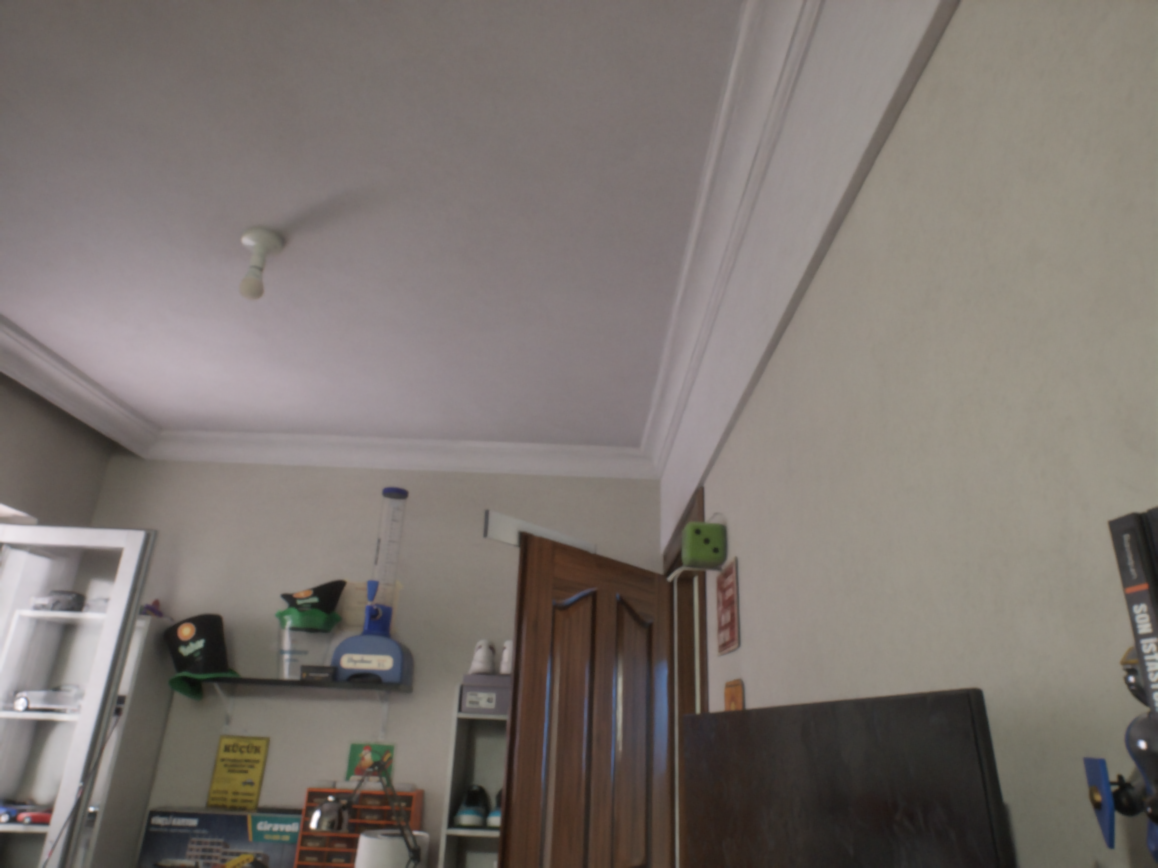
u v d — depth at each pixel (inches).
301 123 61.15
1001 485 24.94
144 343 99.42
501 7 50.46
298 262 80.04
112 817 103.03
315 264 80.26
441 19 51.52
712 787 53.07
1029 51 24.29
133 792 107.72
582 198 68.42
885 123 35.16
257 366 104.62
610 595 106.14
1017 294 24.43
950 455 28.51
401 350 98.25
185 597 122.94
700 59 53.72
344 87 57.45
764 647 55.98
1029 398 23.54
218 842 105.29
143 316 92.53
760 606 57.73
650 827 102.93
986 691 25.36
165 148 64.54
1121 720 19.03
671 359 94.54
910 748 21.69
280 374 106.79
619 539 126.72
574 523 127.72
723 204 65.86
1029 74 24.24
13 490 109.94
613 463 130.27
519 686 89.41
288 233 75.26
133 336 97.66
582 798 93.31
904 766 22.08
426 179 66.88
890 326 34.72
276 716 116.26
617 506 128.85
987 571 25.59
